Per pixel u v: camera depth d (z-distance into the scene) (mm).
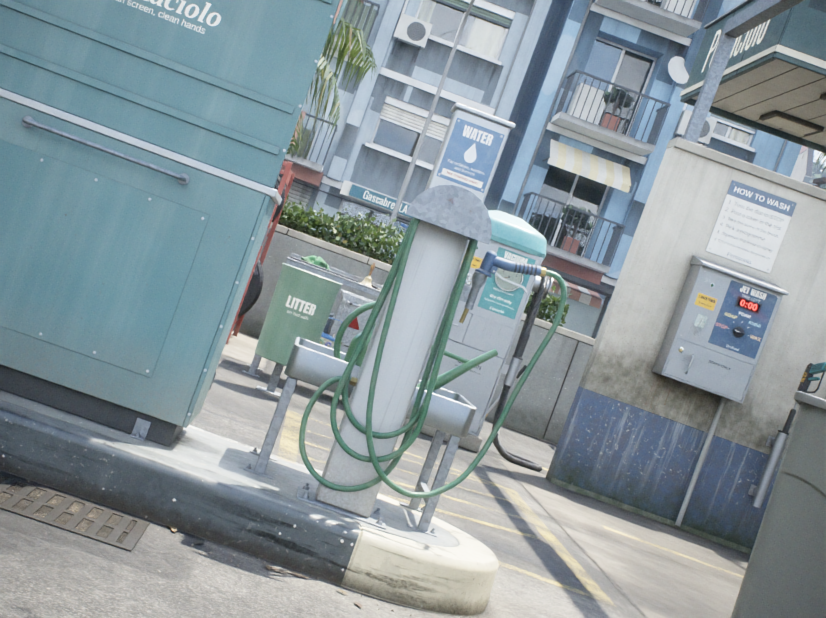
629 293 8860
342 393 3928
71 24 3938
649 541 7571
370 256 13070
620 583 5661
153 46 3957
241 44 3969
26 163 3950
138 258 3975
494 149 3961
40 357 3974
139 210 3970
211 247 3986
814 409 3456
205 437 4468
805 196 8893
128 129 3962
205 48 3965
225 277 3992
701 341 8651
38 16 3933
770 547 3469
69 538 3270
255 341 11999
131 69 3957
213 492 3755
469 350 9043
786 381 8931
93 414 4017
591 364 8896
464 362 4340
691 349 8650
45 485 3724
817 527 3437
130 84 3958
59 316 3970
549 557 5670
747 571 3501
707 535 8932
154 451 3878
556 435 12692
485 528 5825
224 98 3973
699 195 8859
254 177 3985
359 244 13050
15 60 3940
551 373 12669
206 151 3976
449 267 3968
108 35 3950
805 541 3443
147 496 3744
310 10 3976
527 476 8714
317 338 7883
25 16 3937
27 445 3724
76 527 3388
